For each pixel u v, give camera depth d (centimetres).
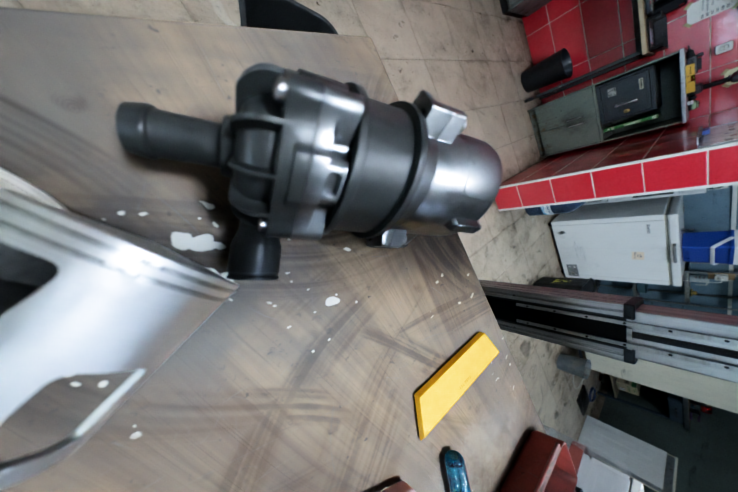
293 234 9.4
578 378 324.6
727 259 202.5
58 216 5.2
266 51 14.1
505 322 70.8
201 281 6.8
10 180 8.6
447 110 8.8
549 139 232.9
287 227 9.1
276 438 14.5
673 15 174.7
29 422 9.3
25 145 9.2
